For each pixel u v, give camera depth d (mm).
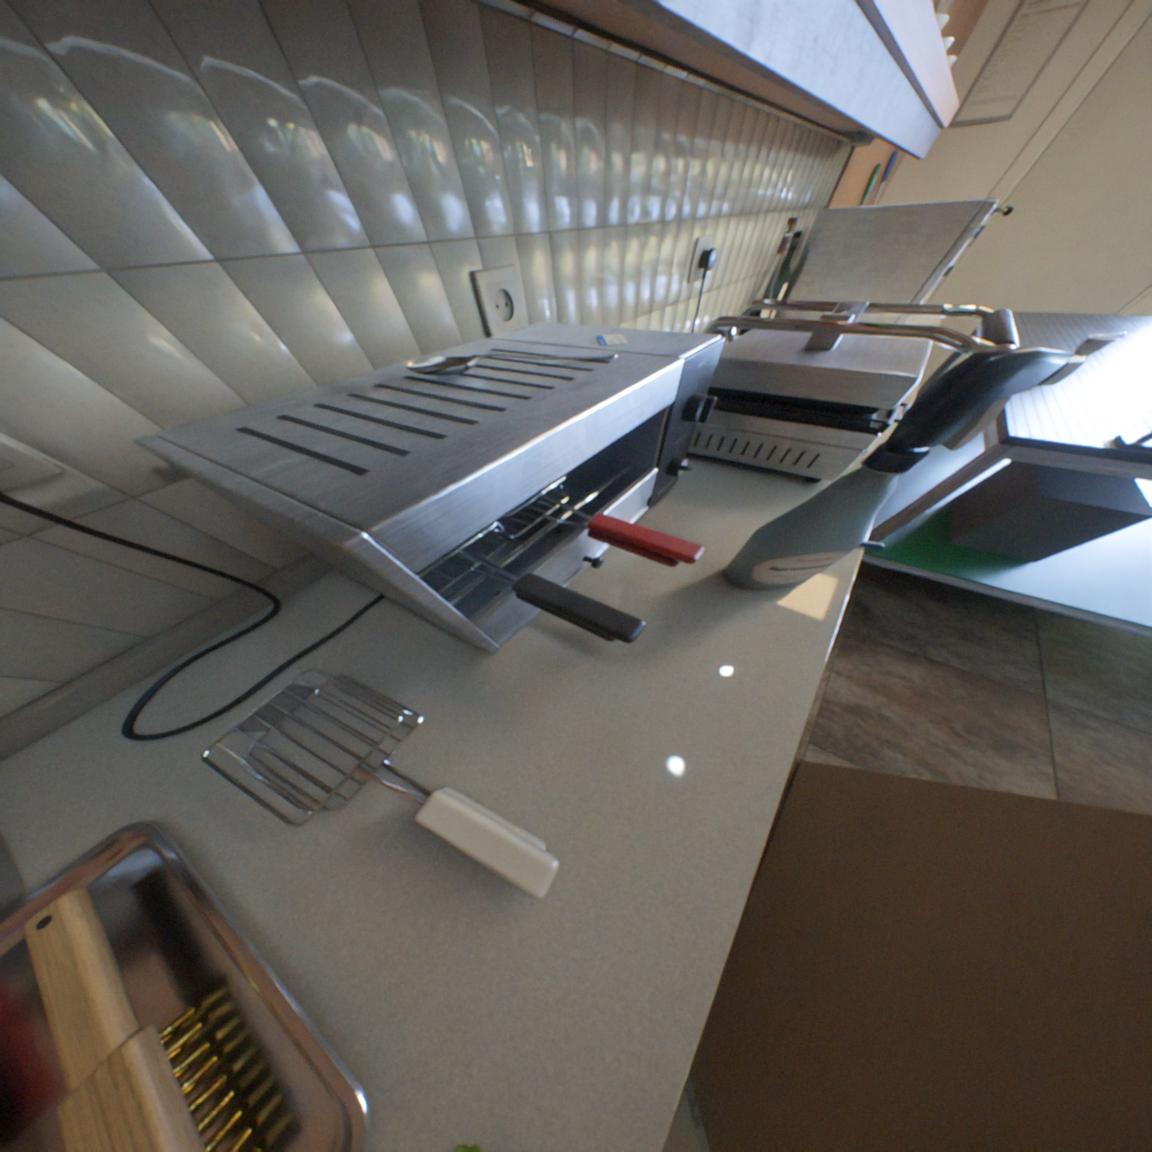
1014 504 1006
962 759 906
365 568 164
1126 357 1011
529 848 219
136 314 228
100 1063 165
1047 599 1002
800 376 416
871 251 947
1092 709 978
